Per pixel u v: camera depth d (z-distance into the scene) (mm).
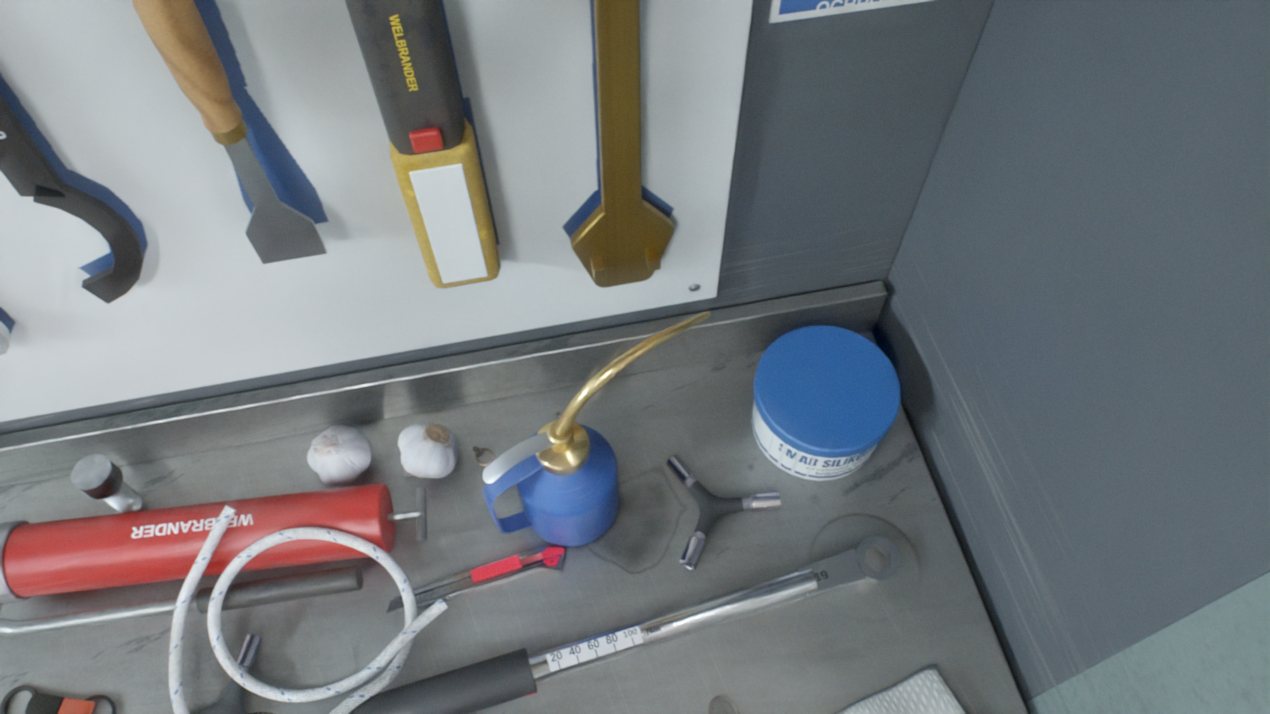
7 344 589
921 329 741
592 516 676
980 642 676
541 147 561
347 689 657
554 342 751
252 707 658
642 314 763
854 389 717
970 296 648
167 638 685
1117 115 459
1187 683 482
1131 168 455
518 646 679
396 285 646
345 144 527
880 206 702
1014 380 608
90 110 472
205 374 690
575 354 755
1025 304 577
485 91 515
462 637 683
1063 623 599
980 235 619
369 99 503
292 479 754
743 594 676
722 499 726
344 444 725
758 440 760
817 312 776
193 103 441
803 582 681
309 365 707
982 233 616
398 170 507
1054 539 592
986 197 602
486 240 571
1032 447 600
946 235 668
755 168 636
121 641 684
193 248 573
